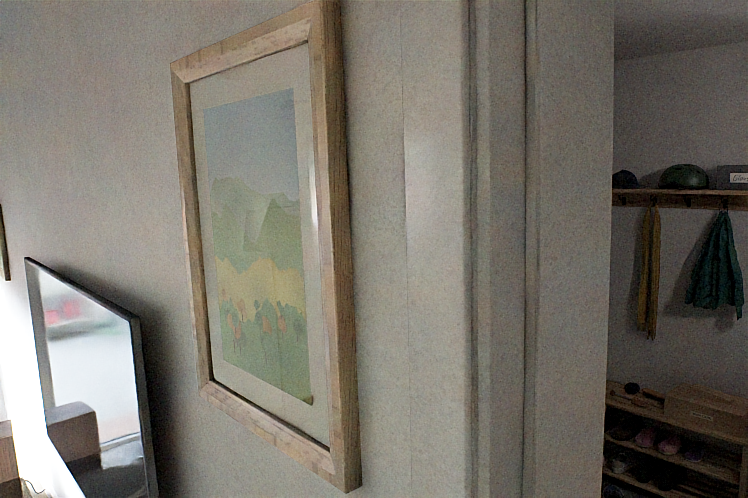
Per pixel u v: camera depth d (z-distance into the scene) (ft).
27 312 6.768
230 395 2.393
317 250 1.804
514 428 1.455
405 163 1.439
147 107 2.894
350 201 1.707
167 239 2.886
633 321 10.852
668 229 10.150
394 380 1.648
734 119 9.115
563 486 1.576
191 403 2.906
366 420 1.775
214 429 2.716
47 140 4.806
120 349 3.066
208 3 2.256
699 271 9.516
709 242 9.278
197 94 2.328
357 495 1.862
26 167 5.715
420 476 1.536
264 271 2.079
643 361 10.785
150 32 2.756
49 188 4.954
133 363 2.917
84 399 3.935
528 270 1.408
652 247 10.410
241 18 2.071
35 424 7.472
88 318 3.544
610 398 10.443
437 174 1.361
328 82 1.610
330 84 1.615
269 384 2.166
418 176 1.410
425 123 1.371
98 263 3.966
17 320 7.545
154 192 2.952
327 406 1.876
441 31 1.298
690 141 9.683
